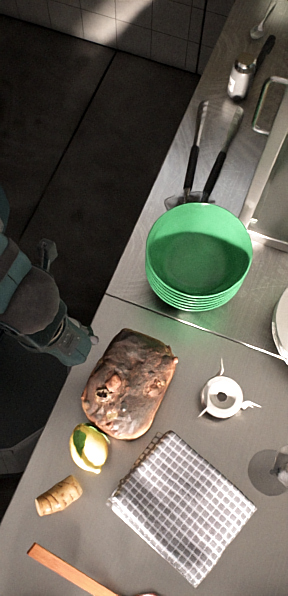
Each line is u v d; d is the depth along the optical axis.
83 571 0.818
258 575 0.815
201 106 1.078
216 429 0.888
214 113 1.107
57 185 2.041
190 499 0.788
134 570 0.818
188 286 0.897
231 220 0.879
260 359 0.929
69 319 0.722
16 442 1.462
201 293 0.884
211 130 1.093
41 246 0.638
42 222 1.987
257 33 1.176
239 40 1.172
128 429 0.810
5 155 2.087
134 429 0.811
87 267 1.923
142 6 2.020
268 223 0.986
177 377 0.918
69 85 2.200
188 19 1.995
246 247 0.864
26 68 2.230
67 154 2.088
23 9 2.259
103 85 2.199
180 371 0.922
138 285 0.978
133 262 0.994
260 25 1.176
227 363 0.926
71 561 0.823
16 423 1.479
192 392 0.909
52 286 0.564
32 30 2.300
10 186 2.040
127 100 2.173
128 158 2.080
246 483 0.860
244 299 0.967
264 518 0.842
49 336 0.623
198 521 0.777
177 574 0.816
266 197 1.005
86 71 2.224
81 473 0.866
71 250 1.947
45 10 2.218
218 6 1.899
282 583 0.811
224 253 0.912
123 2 2.036
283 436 0.884
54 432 0.888
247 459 0.872
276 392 0.909
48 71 2.225
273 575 0.815
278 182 1.015
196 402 0.904
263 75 1.139
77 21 2.206
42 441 0.883
